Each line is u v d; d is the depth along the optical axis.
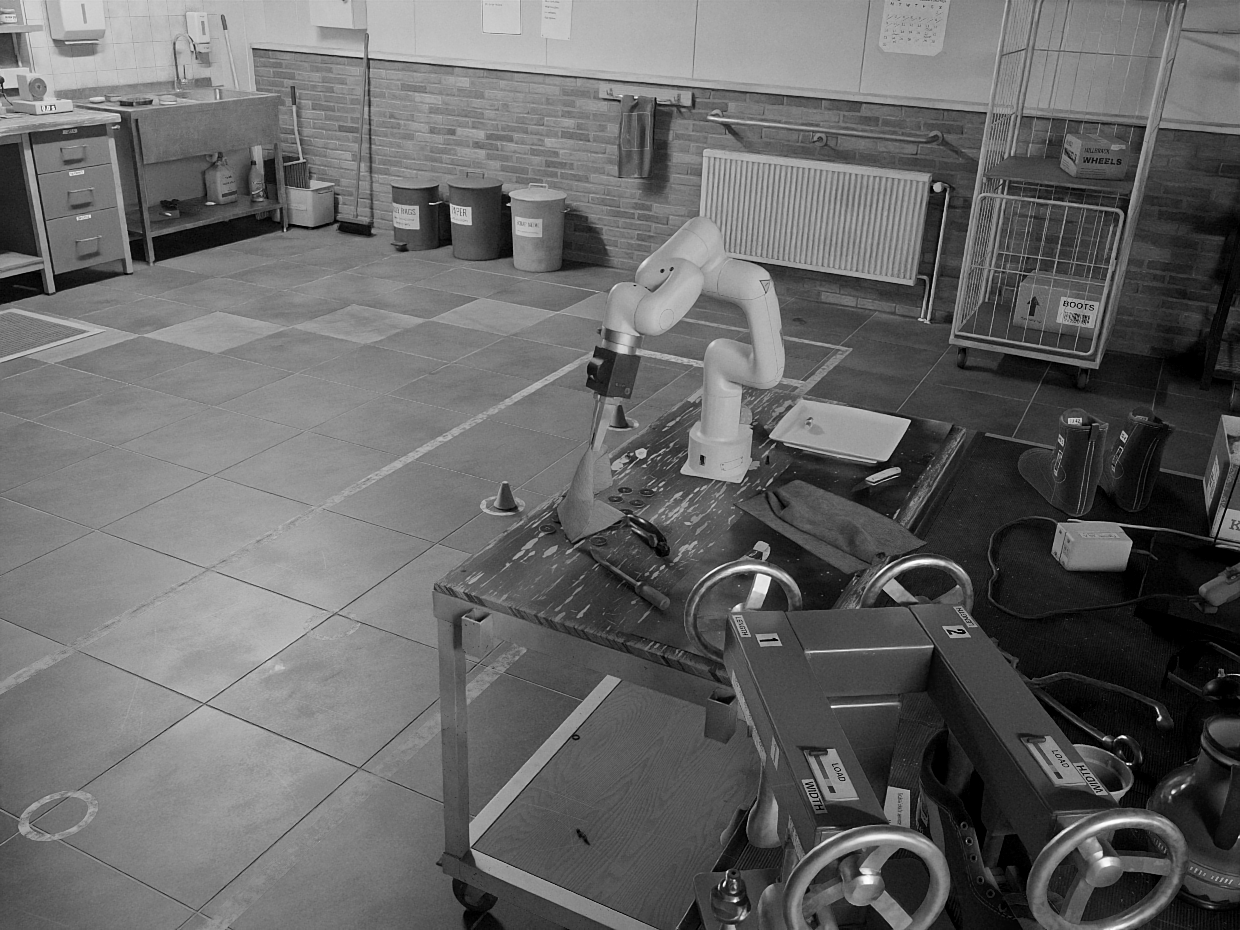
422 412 4.699
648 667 1.734
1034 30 5.389
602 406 1.998
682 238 2.025
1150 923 1.276
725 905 0.919
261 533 3.676
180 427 4.459
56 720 2.757
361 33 7.486
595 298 6.385
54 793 2.521
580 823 2.224
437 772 2.633
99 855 2.355
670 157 6.611
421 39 7.287
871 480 2.306
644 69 6.650
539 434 4.528
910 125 5.916
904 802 1.446
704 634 1.773
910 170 5.998
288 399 4.780
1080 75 5.597
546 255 6.835
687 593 1.887
